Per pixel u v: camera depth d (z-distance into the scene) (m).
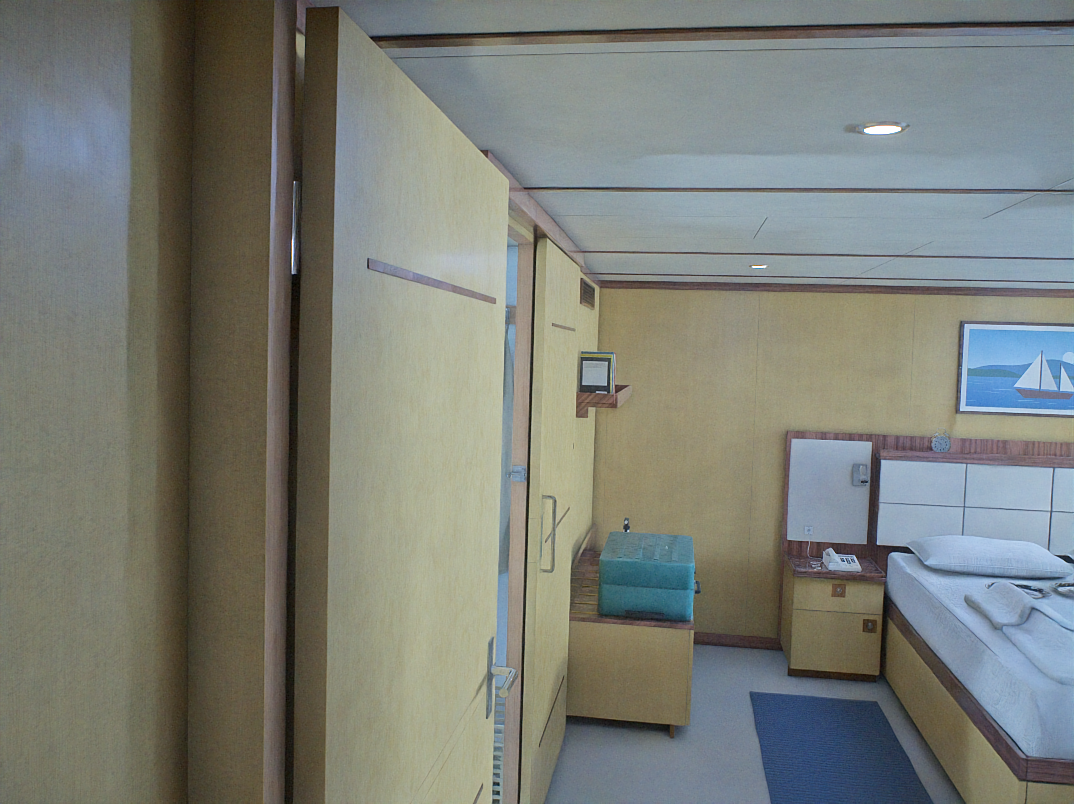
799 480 4.941
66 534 0.686
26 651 0.647
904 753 3.730
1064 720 2.758
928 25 1.090
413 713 1.226
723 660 4.862
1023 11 1.041
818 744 3.806
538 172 2.088
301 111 1.079
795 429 4.984
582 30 1.156
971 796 3.170
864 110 1.483
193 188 0.843
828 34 1.124
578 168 2.029
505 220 1.732
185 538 0.857
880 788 3.417
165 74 0.793
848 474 4.898
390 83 1.032
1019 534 4.661
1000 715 2.972
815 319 4.939
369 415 1.006
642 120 1.595
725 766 3.595
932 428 4.867
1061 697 2.767
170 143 0.806
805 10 1.064
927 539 4.521
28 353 0.639
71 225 0.679
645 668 3.854
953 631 3.590
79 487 0.700
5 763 0.628
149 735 0.807
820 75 1.308
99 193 0.710
